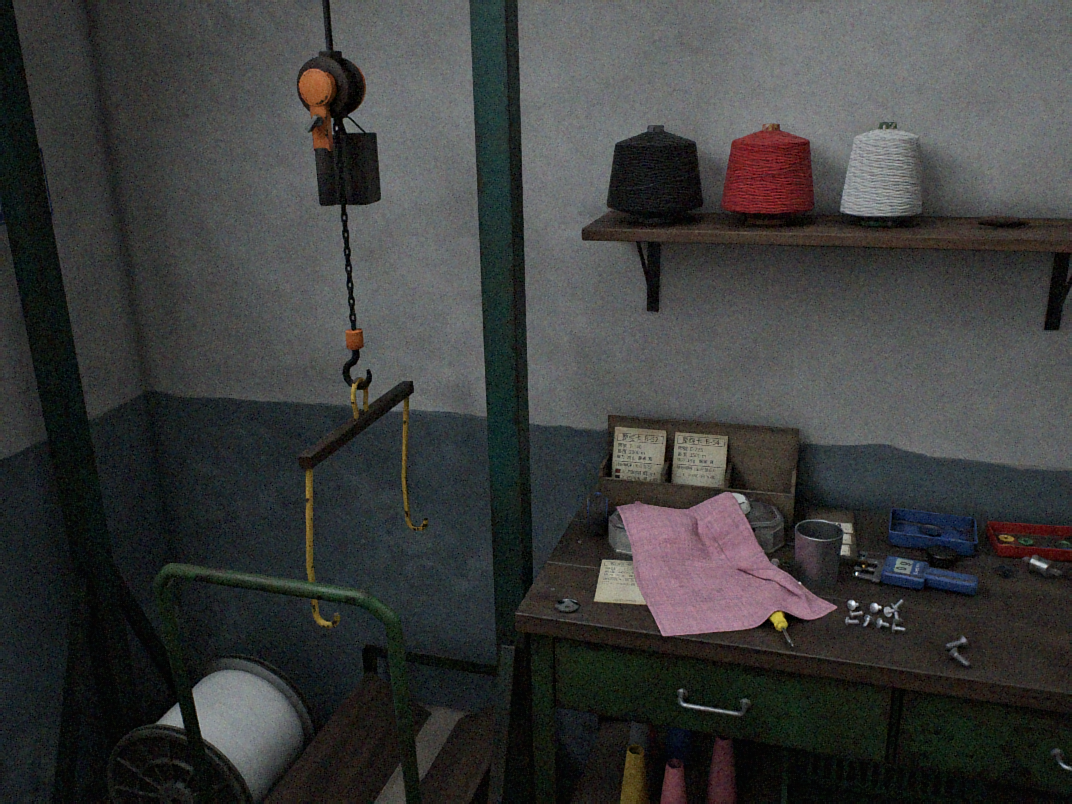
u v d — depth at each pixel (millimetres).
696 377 1981
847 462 1941
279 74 2049
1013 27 1626
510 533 1772
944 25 1655
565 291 2008
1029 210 1704
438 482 2245
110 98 2190
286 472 2367
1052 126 1653
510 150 1552
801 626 1552
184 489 2481
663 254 1922
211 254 2238
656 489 1930
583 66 1856
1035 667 1432
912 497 1924
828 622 1561
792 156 1646
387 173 2045
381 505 2313
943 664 1445
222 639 2604
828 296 1852
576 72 1864
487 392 1697
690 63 1797
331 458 2315
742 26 1751
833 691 1495
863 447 1922
